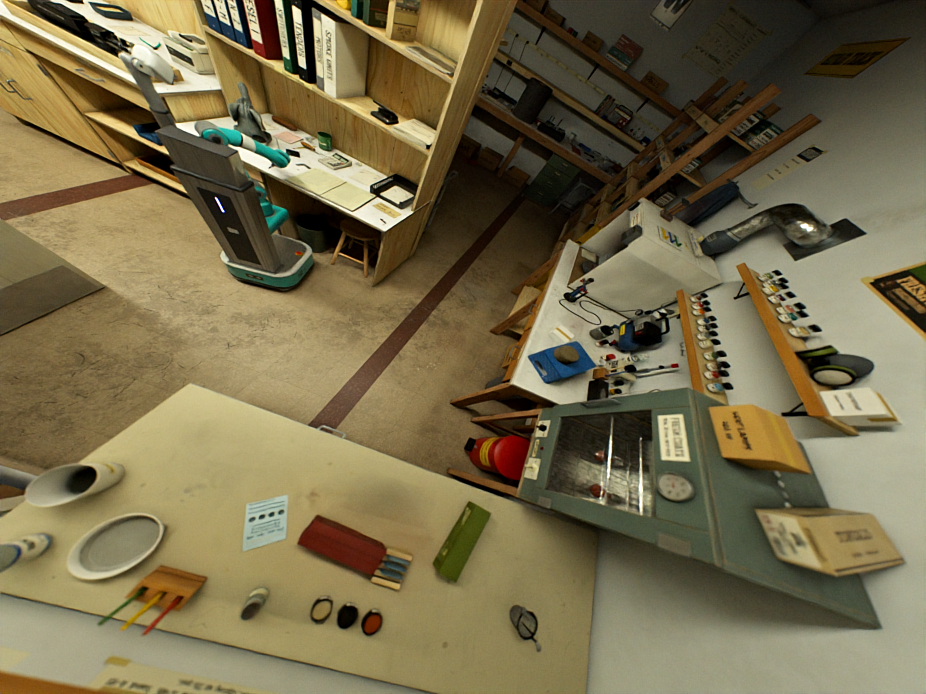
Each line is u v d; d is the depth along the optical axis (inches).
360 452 35.95
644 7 106.55
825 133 59.23
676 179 103.06
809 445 30.24
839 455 28.01
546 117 146.12
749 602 26.58
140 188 74.72
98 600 22.90
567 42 115.36
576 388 50.89
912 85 49.41
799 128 64.53
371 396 68.23
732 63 111.38
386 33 41.49
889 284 33.65
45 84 56.57
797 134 65.46
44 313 52.57
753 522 21.29
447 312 92.79
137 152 73.68
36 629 20.21
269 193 64.43
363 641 27.23
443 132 52.10
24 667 17.75
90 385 50.17
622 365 55.36
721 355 42.15
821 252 43.10
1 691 11.68
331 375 67.30
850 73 65.18
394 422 66.97
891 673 19.47
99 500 25.72
